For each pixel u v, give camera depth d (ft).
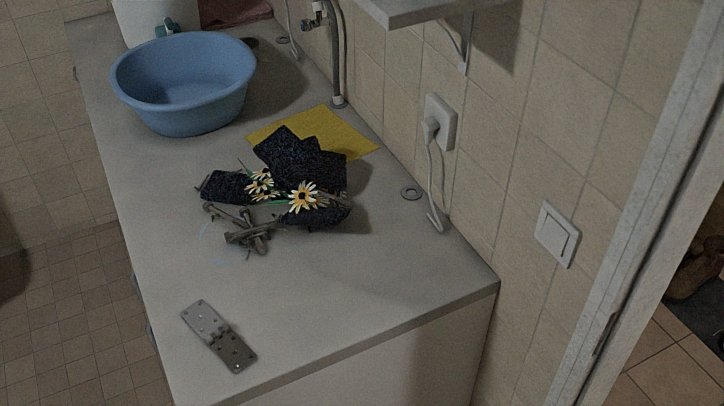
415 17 2.627
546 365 3.706
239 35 6.213
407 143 4.514
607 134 2.630
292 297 3.784
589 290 3.090
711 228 7.709
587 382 3.492
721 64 2.018
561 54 2.737
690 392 6.477
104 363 6.789
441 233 4.175
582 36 2.577
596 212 2.857
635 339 3.448
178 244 4.111
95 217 8.273
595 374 3.395
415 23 2.647
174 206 4.381
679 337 6.994
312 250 4.068
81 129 7.379
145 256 4.033
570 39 2.649
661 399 6.424
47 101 6.962
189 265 3.976
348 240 4.132
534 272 3.508
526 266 3.566
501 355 4.214
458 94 3.646
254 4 6.538
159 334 3.585
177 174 4.637
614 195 2.710
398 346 3.826
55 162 7.488
